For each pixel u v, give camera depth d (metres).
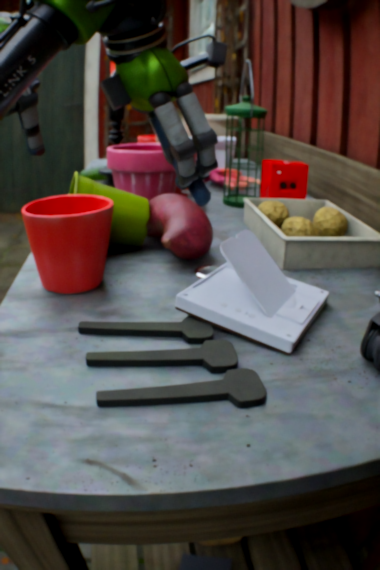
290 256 0.562
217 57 0.380
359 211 0.764
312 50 0.945
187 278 0.534
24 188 3.926
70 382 0.334
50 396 0.315
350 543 0.763
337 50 0.815
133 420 0.297
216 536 0.311
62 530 0.288
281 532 0.760
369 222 0.729
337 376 0.348
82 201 0.525
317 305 0.439
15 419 0.285
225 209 0.851
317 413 0.305
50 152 3.834
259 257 0.452
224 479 0.246
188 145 0.368
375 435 0.276
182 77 0.349
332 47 0.836
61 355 0.369
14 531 0.260
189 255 0.563
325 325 0.431
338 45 0.805
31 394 0.314
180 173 0.394
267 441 0.279
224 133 1.268
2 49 0.256
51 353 0.371
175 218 0.567
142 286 0.509
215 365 0.352
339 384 0.338
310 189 0.999
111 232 0.575
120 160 0.704
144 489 0.236
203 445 0.276
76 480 0.238
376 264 0.585
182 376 0.350
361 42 0.704
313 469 0.251
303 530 0.759
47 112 3.675
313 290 0.470
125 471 0.250
